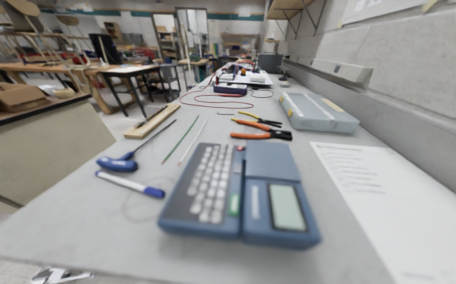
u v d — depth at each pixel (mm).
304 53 1005
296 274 144
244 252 158
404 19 362
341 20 614
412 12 346
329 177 257
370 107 411
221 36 5550
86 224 176
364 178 257
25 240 159
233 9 4999
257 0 4790
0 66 1877
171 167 262
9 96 711
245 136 346
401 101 353
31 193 799
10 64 2043
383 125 368
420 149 288
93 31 5103
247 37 5485
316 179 252
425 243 172
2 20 4504
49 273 605
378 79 418
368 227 185
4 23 1846
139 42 5975
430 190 240
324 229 182
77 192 212
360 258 158
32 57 2185
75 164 1000
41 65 1966
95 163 264
